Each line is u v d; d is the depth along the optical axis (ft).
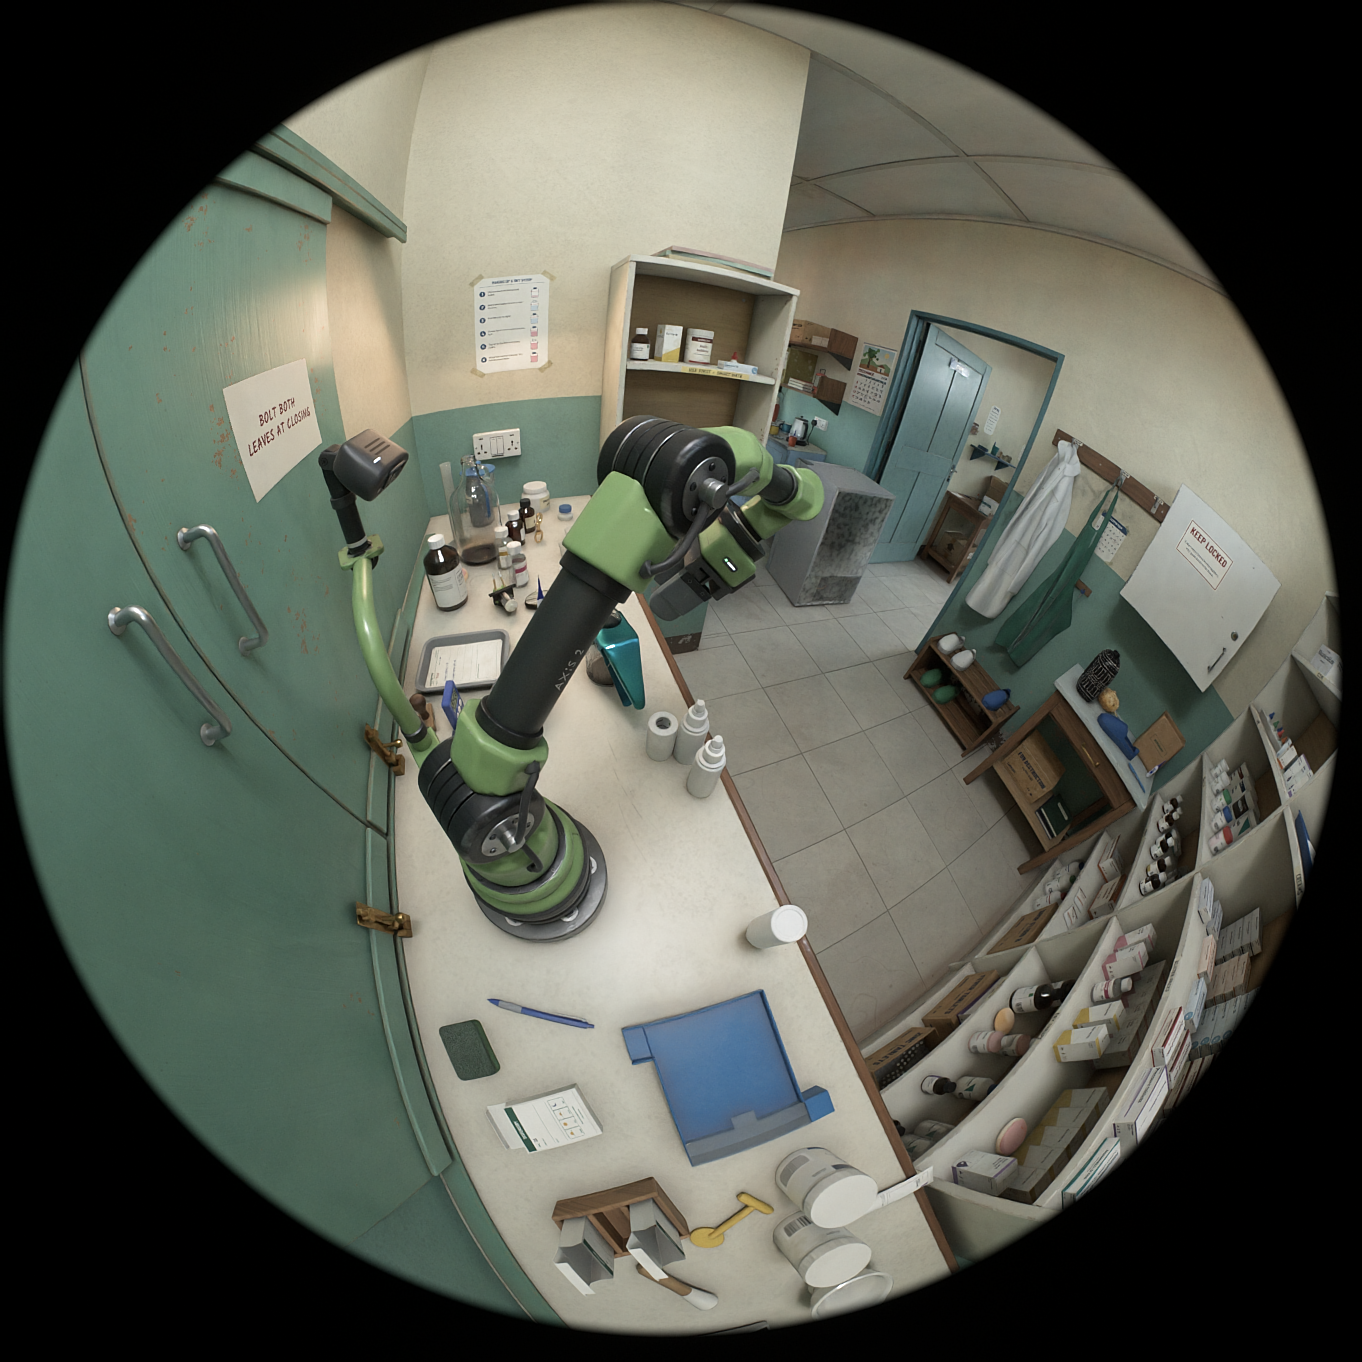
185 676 0.399
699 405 3.739
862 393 7.041
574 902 1.242
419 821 1.585
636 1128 0.797
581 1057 1.003
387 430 2.194
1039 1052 0.915
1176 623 2.058
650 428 0.636
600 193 1.714
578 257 2.198
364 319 1.378
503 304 2.333
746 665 6.769
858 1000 3.198
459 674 2.204
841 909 4.036
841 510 6.484
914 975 3.349
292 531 0.992
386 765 1.637
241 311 0.349
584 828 1.572
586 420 3.523
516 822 0.795
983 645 5.959
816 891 4.204
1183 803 1.905
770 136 1.305
